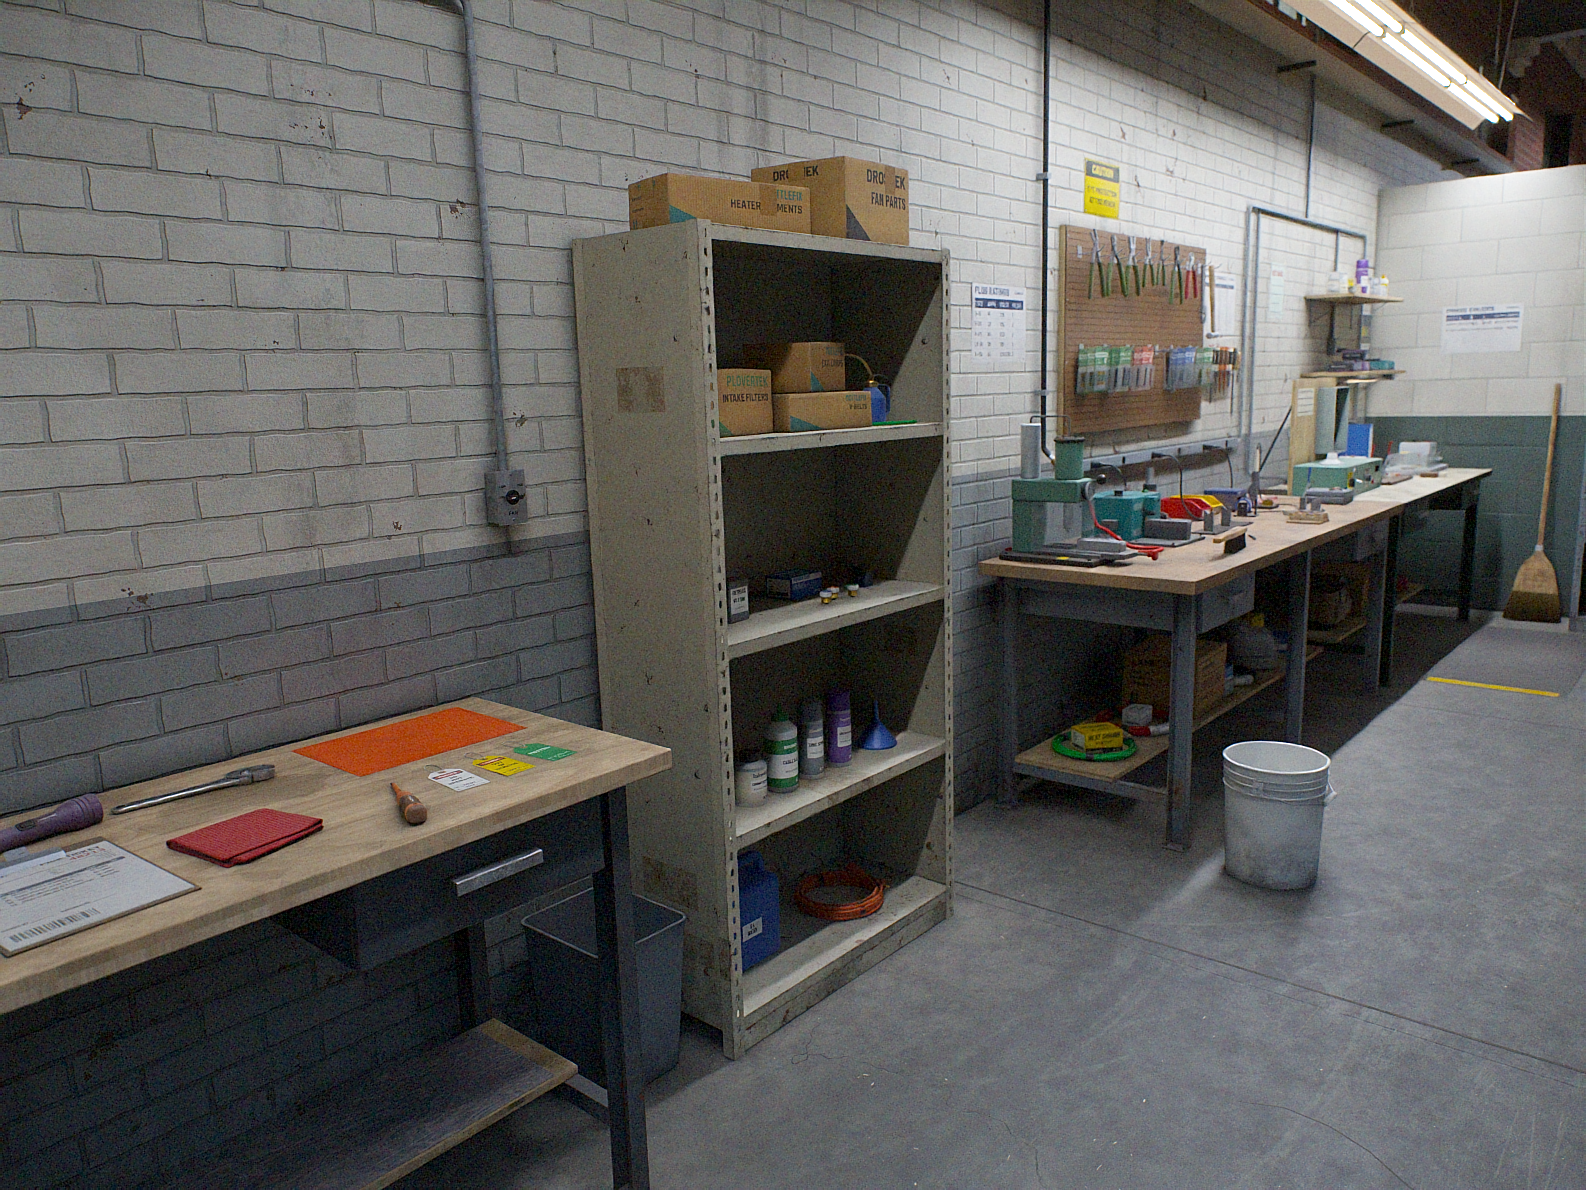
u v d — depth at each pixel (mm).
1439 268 7021
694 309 2332
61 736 1883
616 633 2664
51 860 1633
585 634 2698
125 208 1879
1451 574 7245
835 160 2700
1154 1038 2664
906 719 3300
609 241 2468
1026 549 3964
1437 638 6455
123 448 1911
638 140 2674
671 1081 2556
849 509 3313
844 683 3431
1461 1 8252
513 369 2476
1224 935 3139
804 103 3093
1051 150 4100
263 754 2107
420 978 2448
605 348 2531
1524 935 3088
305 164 2094
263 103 2028
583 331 2567
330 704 2233
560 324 2558
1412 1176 2185
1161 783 4313
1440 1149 2258
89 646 1902
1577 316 6610
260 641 2117
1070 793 4239
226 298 2012
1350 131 6632
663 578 2527
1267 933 3142
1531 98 10494
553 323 2543
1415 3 7378
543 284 2513
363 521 2248
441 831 1719
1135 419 4770
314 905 1741
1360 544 4881
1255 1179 2190
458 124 2320
